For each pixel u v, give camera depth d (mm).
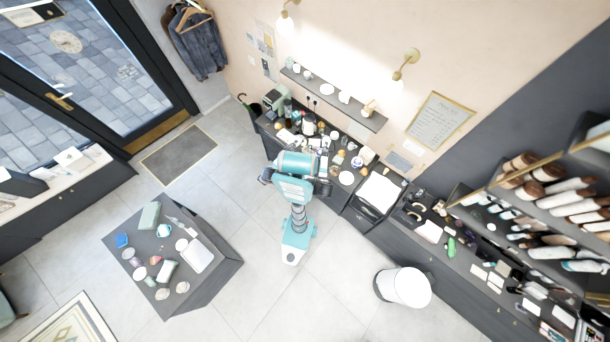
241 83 3042
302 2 1507
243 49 2407
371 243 2644
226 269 2039
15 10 1798
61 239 2575
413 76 1343
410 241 1862
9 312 2122
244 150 3184
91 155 2551
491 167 1408
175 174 2970
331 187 1367
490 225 1471
